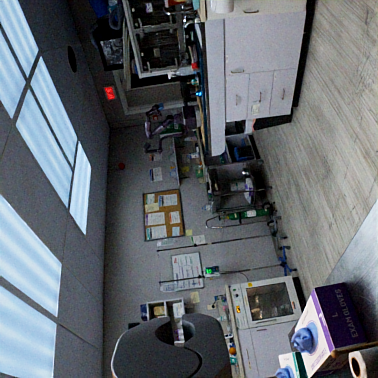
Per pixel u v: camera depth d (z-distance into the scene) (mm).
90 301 3946
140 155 6022
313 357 675
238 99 3053
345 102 2260
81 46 5058
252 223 4795
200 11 2327
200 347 177
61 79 3985
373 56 1810
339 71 2262
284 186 4147
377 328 514
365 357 480
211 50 2614
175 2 2603
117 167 5875
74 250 3729
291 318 3635
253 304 3789
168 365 161
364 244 538
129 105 6932
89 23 4796
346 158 2384
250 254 4680
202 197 5347
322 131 2747
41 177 3097
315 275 3388
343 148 2408
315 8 2432
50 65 3645
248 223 4792
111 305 4394
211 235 4920
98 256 4574
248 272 4520
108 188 5626
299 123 3275
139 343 191
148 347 185
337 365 656
